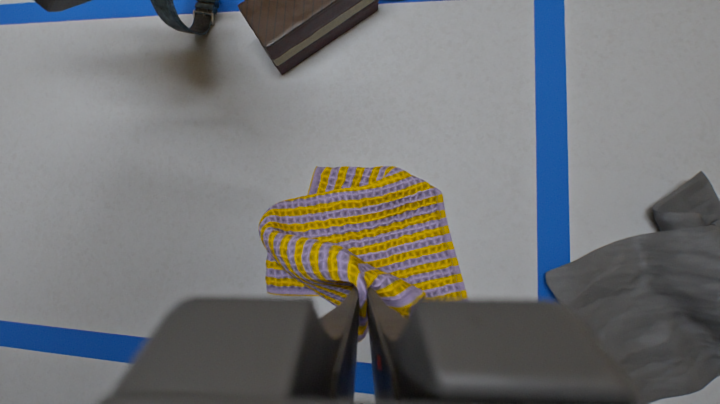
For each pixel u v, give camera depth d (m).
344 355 0.064
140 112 0.270
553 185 0.223
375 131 0.243
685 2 0.223
